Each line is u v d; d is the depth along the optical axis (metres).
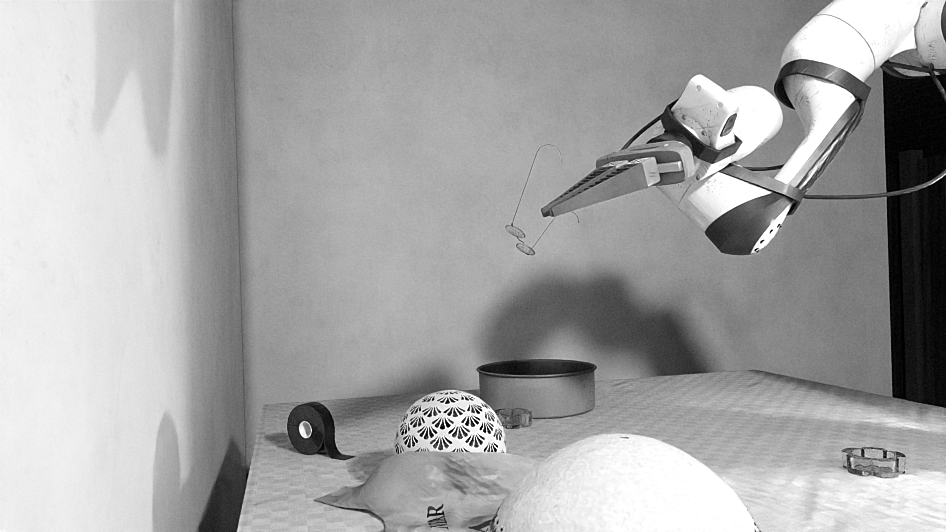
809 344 2.994
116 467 0.717
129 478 0.770
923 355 4.961
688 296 2.867
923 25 0.971
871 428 1.281
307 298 2.526
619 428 1.342
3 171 0.457
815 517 0.849
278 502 0.967
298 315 2.518
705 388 1.738
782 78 0.987
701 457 1.125
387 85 2.595
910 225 4.966
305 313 2.524
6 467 0.447
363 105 2.575
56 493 0.538
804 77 0.964
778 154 2.966
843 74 0.944
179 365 1.123
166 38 1.095
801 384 1.752
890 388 3.085
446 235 2.642
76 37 0.625
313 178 2.533
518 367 1.676
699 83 0.836
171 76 1.131
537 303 2.721
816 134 0.947
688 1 2.876
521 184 2.709
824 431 1.270
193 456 1.242
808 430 1.281
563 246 2.746
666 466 0.520
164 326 1.004
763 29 2.953
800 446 1.173
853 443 1.182
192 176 1.338
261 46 2.496
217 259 1.736
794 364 2.976
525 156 2.714
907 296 5.008
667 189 0.999
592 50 2.779
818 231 3.007
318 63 2.540
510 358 2.695
